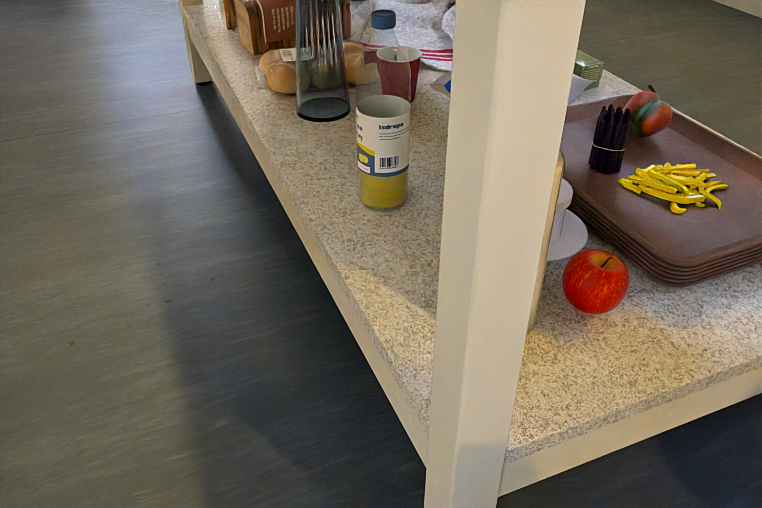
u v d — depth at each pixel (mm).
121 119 1837
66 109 1889
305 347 1131
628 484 918
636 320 831
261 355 1116
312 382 1068
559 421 706
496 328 551
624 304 855
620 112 1001
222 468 940
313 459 952
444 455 669
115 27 2454
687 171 1010
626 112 1006
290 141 1216
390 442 975
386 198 1010
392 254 941
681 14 2566
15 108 1895
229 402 1035
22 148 1703
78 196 1518
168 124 1812
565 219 966
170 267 1308
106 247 1361
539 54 414
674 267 843
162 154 1676
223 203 1493
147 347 1132
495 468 680
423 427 724
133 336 1153
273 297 1235
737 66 2141
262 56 1435
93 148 1702
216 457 955
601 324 826
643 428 778
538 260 524
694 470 936
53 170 1613
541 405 723
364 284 888
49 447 969
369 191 1010
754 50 2255
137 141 1733
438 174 1120
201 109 1888
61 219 1443
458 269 531
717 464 944
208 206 1483
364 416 1013
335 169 1134
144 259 1328
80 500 900
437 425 667
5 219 1443
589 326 823
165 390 1055
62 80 2057
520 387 744
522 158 457
